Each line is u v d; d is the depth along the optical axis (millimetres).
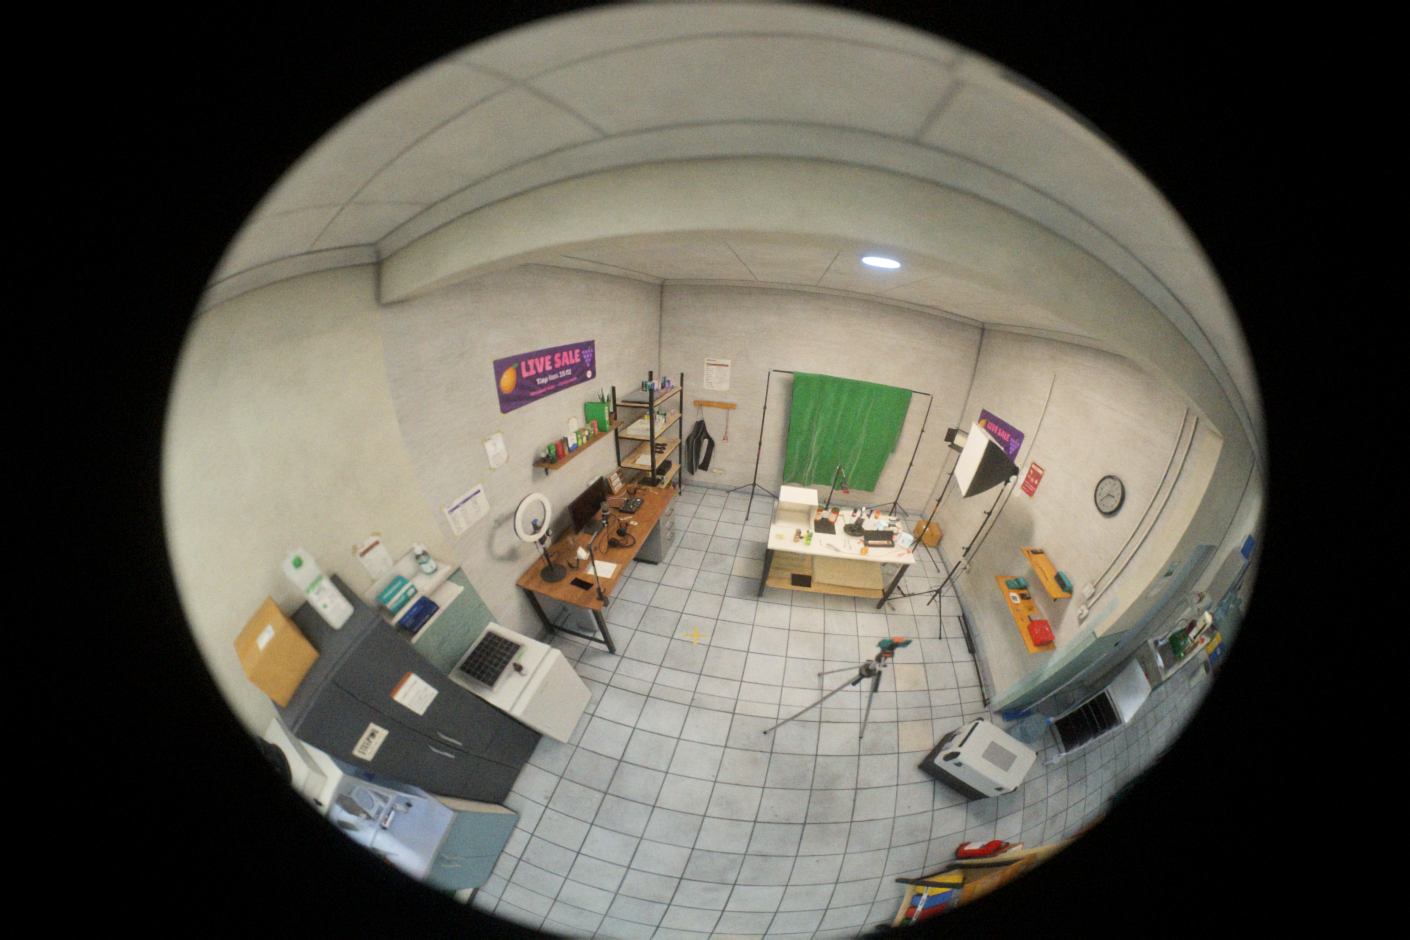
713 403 4014
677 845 833
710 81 177
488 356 1446
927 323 2965
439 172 291
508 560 1881
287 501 500
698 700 1932
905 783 1140
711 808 1129
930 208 393
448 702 818
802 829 935
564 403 2258
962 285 1409
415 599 1012
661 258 1980
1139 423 866
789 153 384
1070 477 1561
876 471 3738
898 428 3413
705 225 520
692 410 4135
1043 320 1422
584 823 900
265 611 266
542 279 1624
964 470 2015
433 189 360
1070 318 458
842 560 3115
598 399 2721
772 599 2888
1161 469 684
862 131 281
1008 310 1609
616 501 2975
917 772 1202
